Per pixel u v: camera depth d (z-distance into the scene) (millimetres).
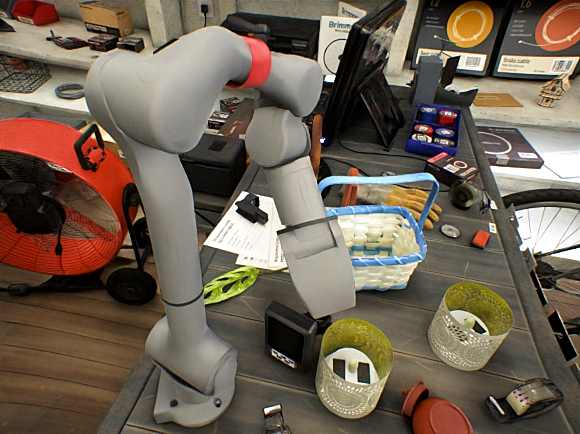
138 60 280
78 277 1802
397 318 698
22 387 1459
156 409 532
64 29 2147
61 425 1362
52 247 1740
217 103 2193
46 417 1382
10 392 1448
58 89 2158
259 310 697
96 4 2091
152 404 565
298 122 497
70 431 1348
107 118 286
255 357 627
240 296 719
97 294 1781
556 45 1779
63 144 1431
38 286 1751
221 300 700
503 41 1799
